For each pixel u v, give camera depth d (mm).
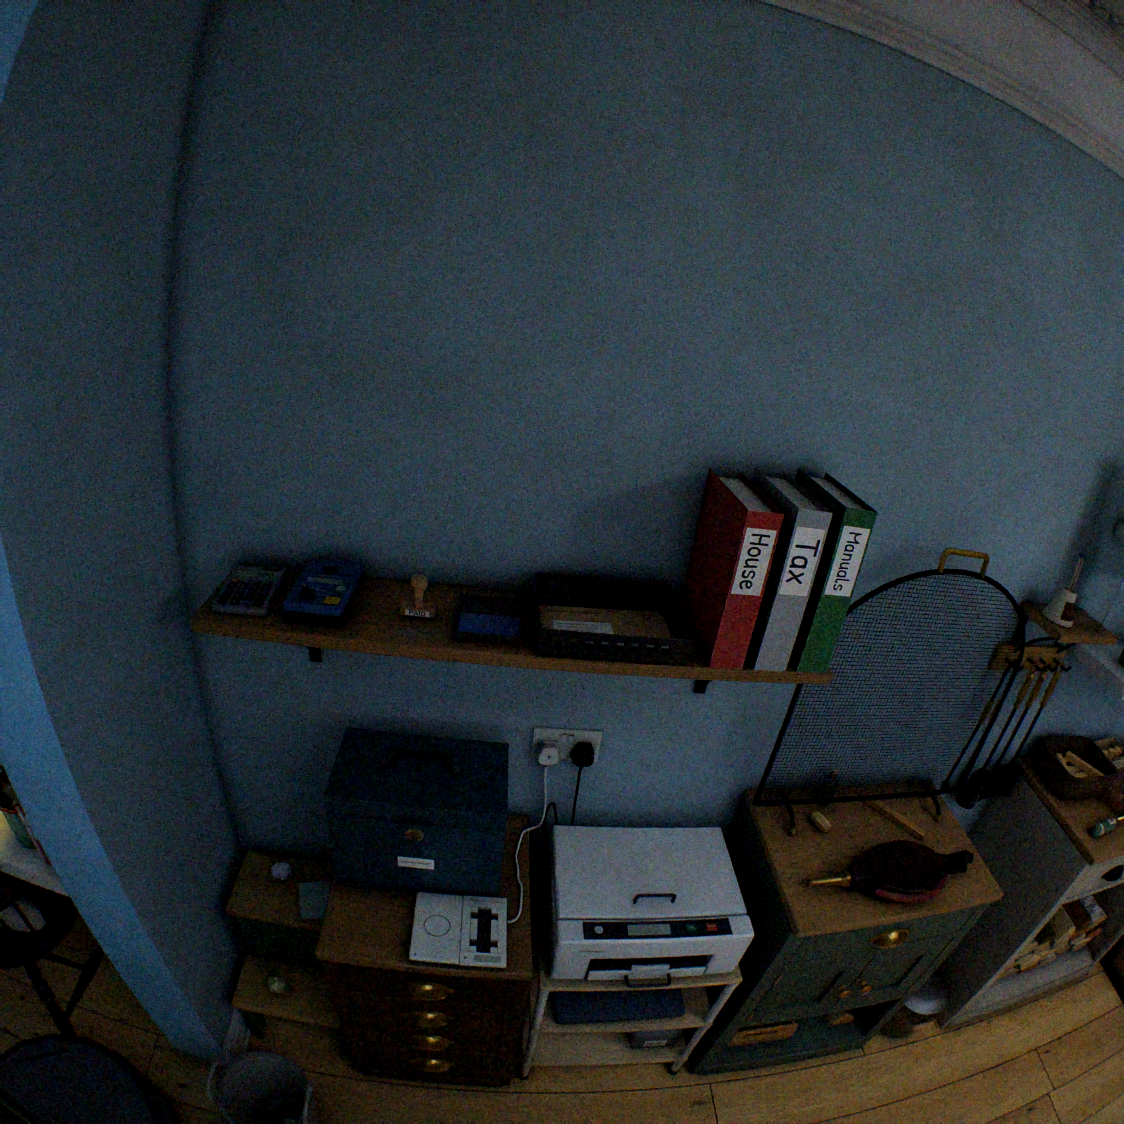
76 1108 776
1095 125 820
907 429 1110
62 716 733
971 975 1441
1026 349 1046
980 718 1373
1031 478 1165
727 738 1383
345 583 1048
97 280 701
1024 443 1131
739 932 1127
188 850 1148
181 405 1009
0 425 559
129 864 894
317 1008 1267
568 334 1015
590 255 963
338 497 1104
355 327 985
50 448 673
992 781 1482
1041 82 794
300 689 1267
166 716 1083
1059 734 1514
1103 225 923
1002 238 951
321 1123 1129
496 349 1018
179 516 1095
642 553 1185
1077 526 1223
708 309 1008
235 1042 1215
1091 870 1172
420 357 1015
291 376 1009
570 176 906
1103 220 918
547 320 1004
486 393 1048
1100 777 1297
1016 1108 1140
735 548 960
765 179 915
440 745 1228
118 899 874
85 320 697
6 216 470
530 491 1123
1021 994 1492
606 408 1070
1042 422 1112
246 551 1134
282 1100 1152
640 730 1356
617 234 950
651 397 1067
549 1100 1308
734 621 996
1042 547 1239
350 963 1013
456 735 1334
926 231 951
